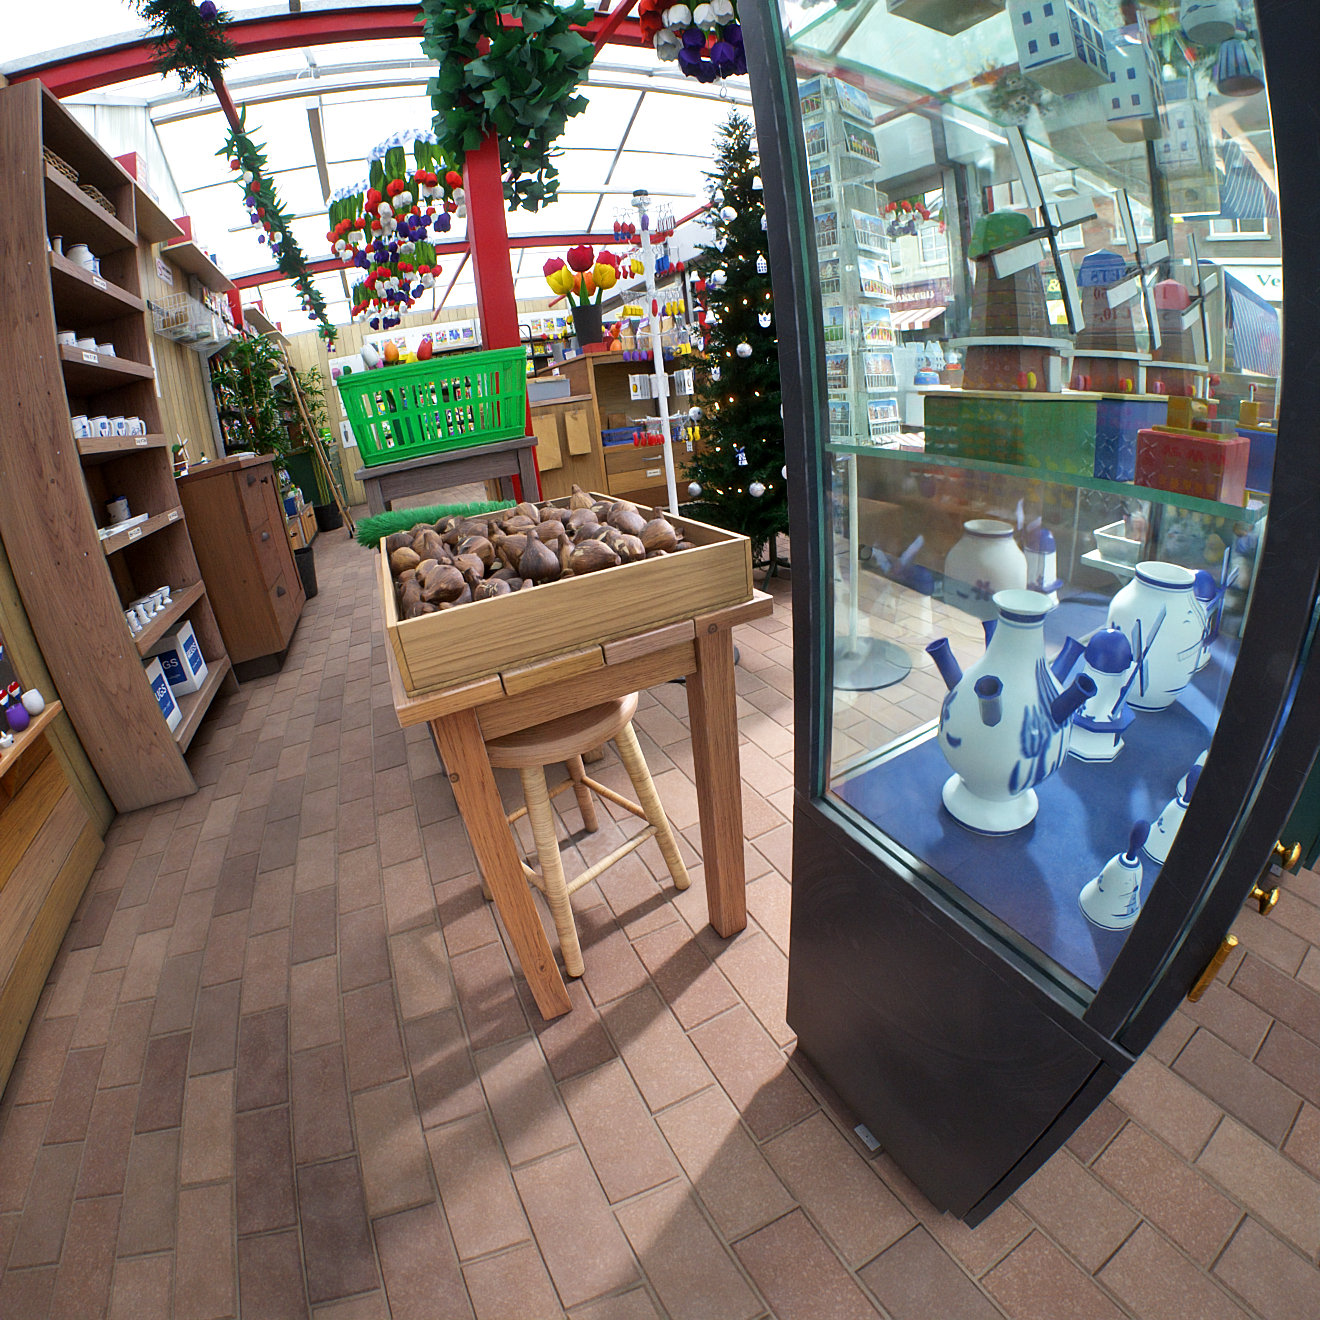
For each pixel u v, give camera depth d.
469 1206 0.537
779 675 1.836
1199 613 0.513
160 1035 0.719
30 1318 0.243
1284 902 0.707
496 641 0.577
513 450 1.322
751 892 1.049
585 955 0.946
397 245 3.023
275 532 2.542
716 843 0.866
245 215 3.099
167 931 0.954
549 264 3.934
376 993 0.868
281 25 1.135
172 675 1.705
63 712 1.197
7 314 0.852
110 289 1.235
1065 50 0.270
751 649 2.038
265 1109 0.634
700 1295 0.430
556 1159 0.607
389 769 1.544
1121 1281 0.325
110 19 0.824
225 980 0.858
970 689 0.436
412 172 2.595
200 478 1.901
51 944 0.826
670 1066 0.738
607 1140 0.633
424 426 1.449
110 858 1.157
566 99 1.393
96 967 0.826
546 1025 0.816
